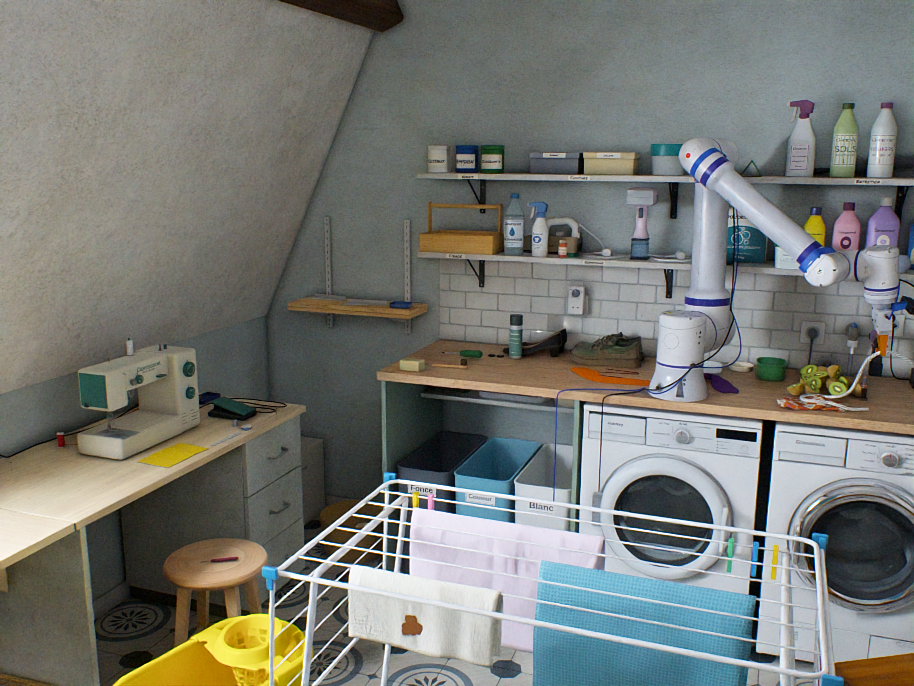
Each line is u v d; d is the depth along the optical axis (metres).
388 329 3.993
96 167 2.648
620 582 1.693
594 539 1.867
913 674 1.988
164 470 2.686
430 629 1.679
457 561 1.978
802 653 2.975
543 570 1.745
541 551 1.903
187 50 2.743
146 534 3.308
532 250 3.453
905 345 3.244
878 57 3.092
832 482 2.833
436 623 1.670
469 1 3.564
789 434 2.843
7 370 2.758
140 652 3.042
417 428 3.706
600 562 1.910
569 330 3.689
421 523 1.996
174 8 2.598
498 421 3.890
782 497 2.895
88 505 2.413
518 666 2.971
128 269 3.049
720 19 3.248
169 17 2.599
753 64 3.239
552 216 3.542
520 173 3.560
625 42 3.382
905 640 2.848
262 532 3.215
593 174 3.329
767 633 3.004
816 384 3.043
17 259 2.550
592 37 3.422
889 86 3.098
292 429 3.359
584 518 3.159
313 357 4.164
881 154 2.964
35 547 2.183
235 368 3.998
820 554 1.812
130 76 2.579
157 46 2.616
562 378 3.232
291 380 4.234
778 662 3.004
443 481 3.393
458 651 1.671
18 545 2.165
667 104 3.373
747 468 2.917
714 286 3.035
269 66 3.181
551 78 3.509
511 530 1.925
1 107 2.228
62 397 3.031
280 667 2.206
